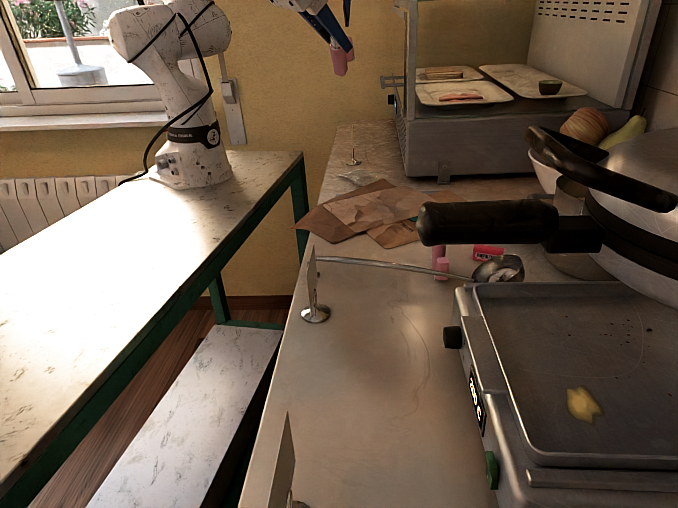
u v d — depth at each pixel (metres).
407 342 0.547
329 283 0.671
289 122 1.658
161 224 0.909
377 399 0.472
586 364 0.404
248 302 2.082
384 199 0.924
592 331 0.442
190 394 1.236
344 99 1.605
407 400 0.469
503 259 0.637
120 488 1.007
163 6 0.940
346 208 0.895
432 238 0.334
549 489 0.308
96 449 1.480
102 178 1.712
